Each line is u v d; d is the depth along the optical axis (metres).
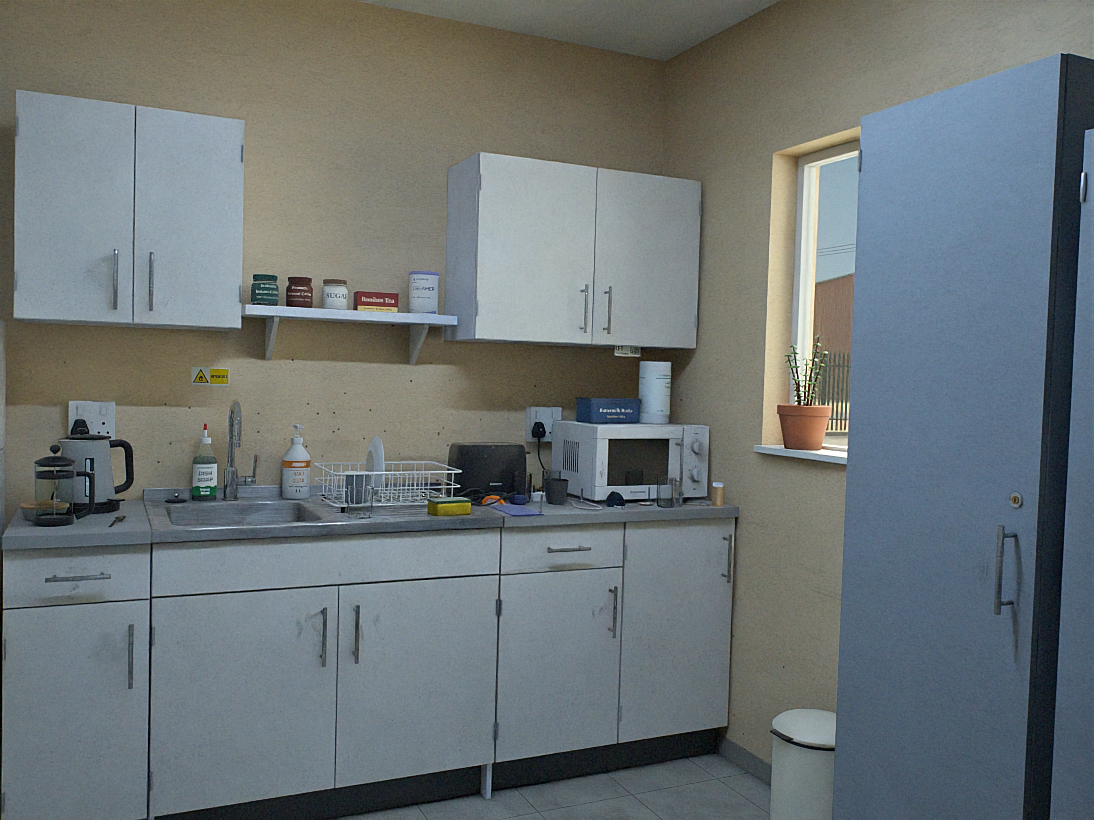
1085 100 1.740
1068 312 1.748
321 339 3.256
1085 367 1.660
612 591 3.080
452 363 3.461
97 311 2.671
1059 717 1.698
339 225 3.264
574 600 3.050
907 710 2.017
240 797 2.635
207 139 2.771
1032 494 1.752
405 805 2.915
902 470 2.037
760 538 3.204
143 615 2.506
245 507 3.047
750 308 3.266
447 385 3.457
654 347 3.501
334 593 2.719
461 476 3.222
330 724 2.732
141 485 3.037
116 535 2.451
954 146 1.920
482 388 3.515
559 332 3.283
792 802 2.622
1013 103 1.797
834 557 2.880
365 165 3.292
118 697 2.490
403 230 3.360
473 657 2.911
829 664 2.895
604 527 3.084
